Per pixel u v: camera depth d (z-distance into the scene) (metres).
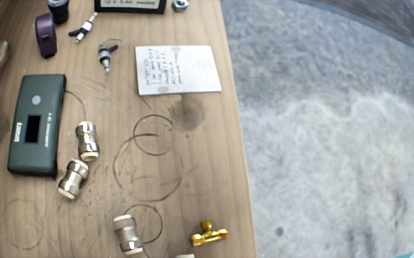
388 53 2.248
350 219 1.419
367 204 1.490
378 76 2.016
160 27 0.560
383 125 1.798
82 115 0.447
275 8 1.945
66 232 0.368
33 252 0.337
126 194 0.418
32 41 0.472
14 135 0.367
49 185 0.388
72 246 0.363
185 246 0.410
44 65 0.461
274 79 1.647
